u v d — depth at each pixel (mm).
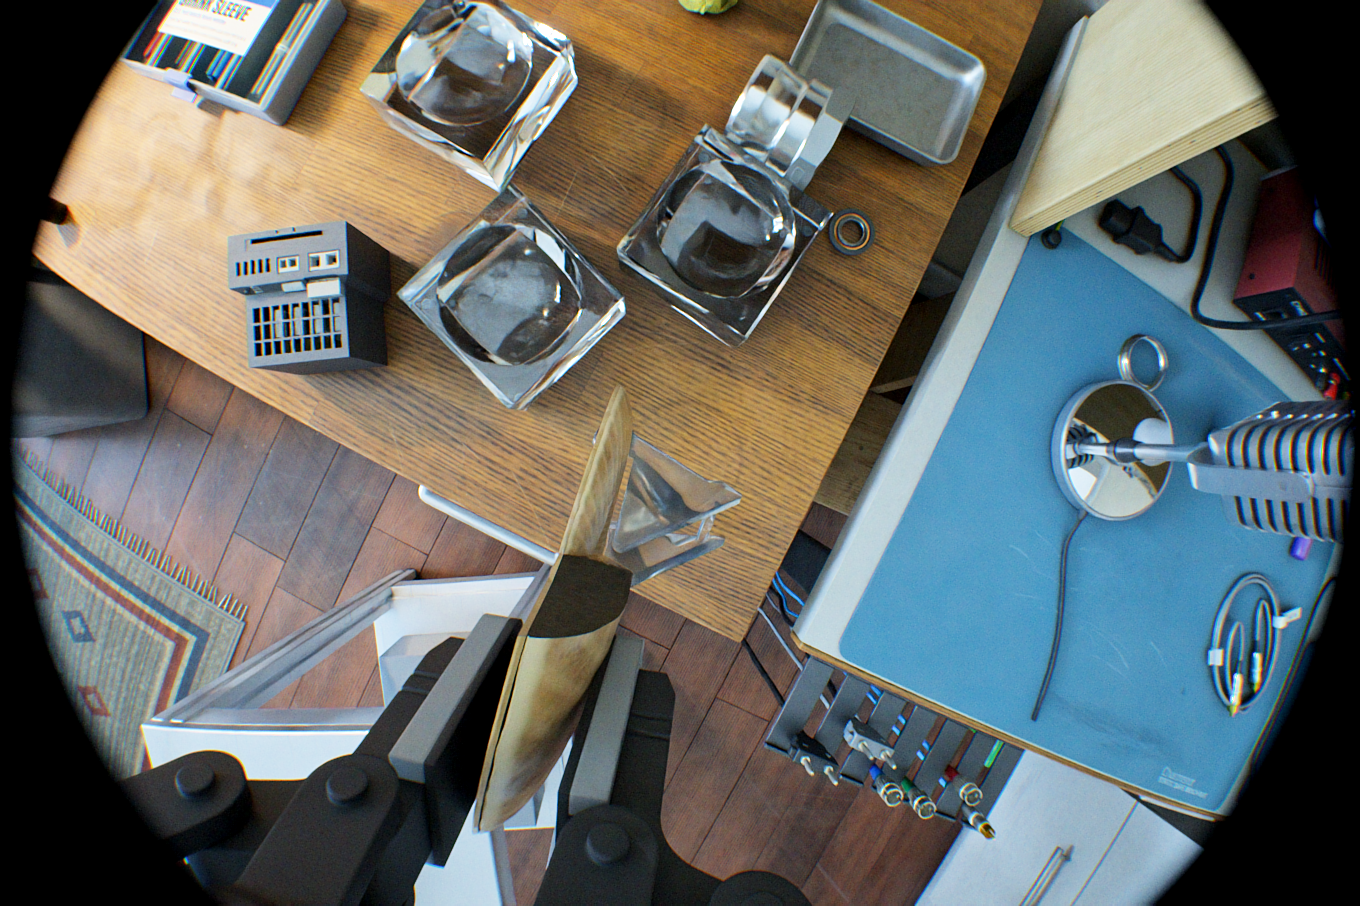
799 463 420
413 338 400
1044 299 432
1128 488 419
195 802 57
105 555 1060
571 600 95
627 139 411
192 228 387
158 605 1070
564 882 59
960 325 429
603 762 77
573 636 79
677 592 413
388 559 1113
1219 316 448
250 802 63
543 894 57
